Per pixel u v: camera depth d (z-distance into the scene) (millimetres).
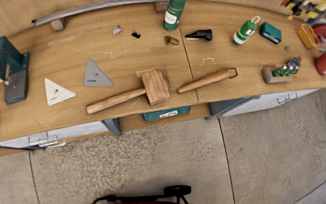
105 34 754
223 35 856
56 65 697
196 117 1528
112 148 1518
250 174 1688
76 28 735
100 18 762
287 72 780
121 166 1509
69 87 695
